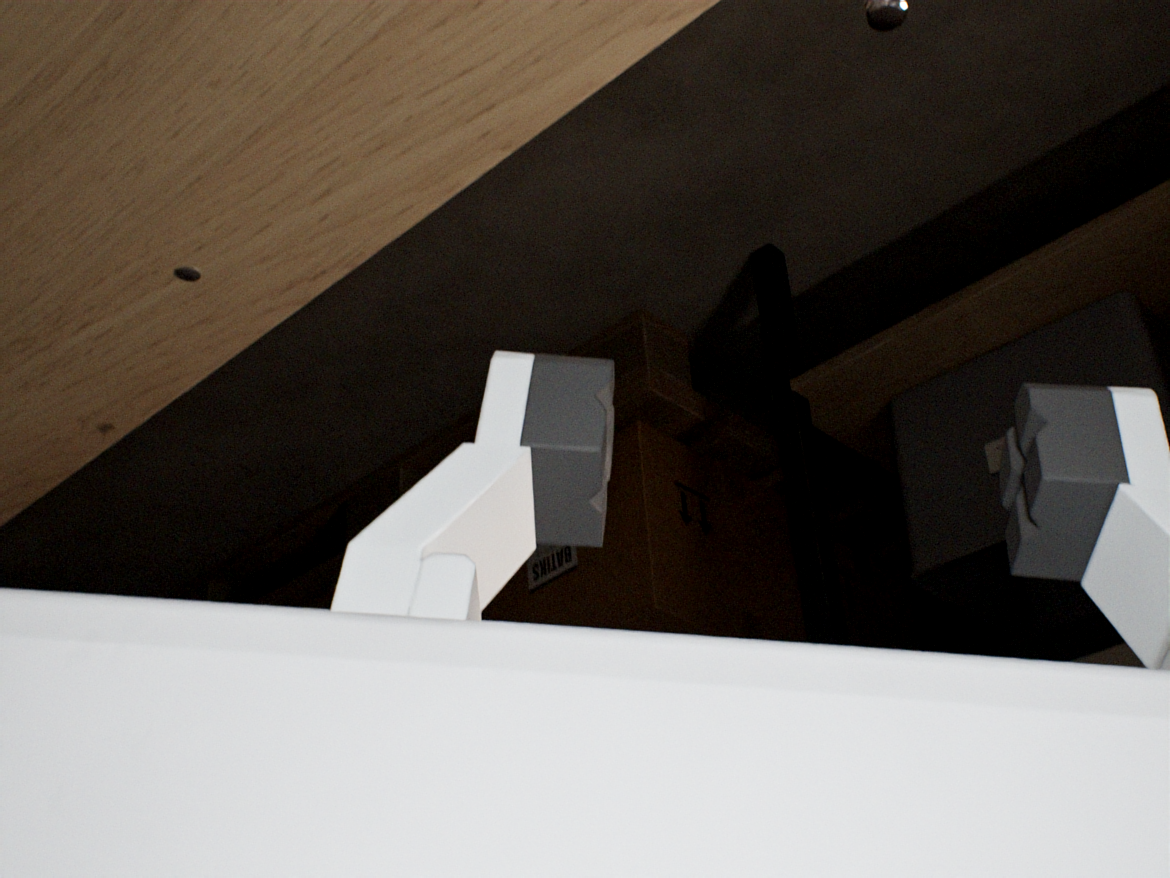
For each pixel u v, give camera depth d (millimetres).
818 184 1948
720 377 2313
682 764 130
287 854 125
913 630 2554
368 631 141
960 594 1900
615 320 2172
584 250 2033
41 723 133
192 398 2276
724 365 2286
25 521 2557
